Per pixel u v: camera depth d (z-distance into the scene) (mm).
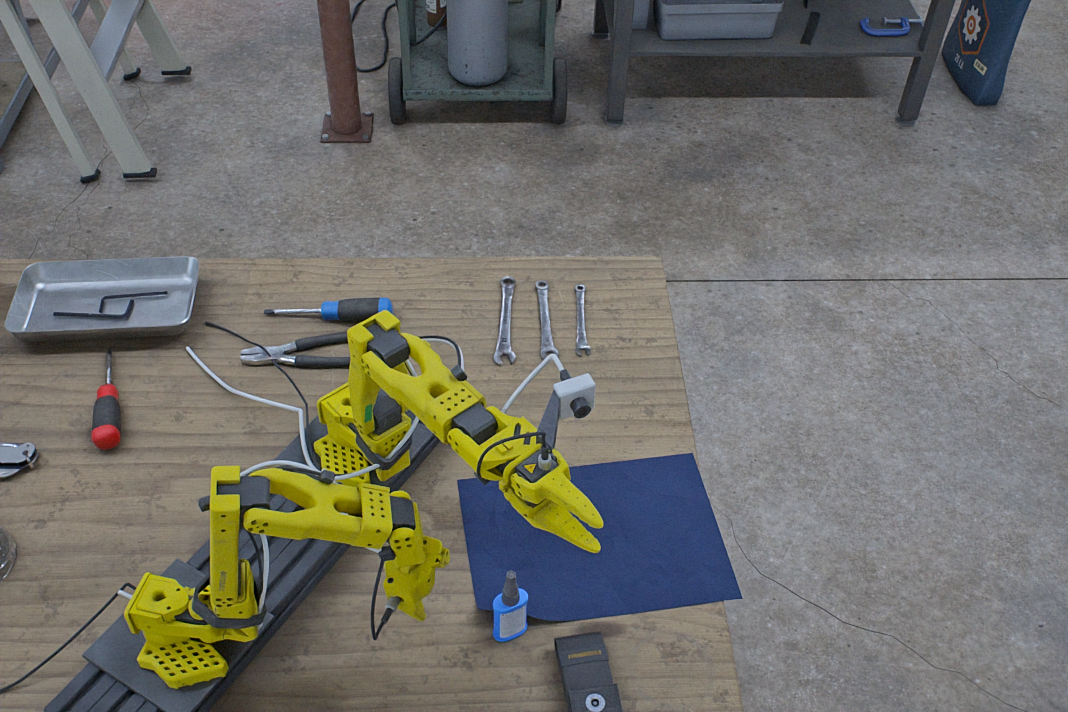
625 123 3385
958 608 2207
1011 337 2760
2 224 2977
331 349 1474
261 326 1502
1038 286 2898
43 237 2943
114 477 1316
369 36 3713
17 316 1465
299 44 3666
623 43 3174
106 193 3082
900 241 3015
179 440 1358
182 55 3601
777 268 2924
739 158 3270
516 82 3288
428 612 1197
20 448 1323
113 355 1457
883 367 2675
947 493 2410
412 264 1599
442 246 2955
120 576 1220
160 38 3381
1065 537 2335
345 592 1213
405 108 3364
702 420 2542
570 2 3909
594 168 3218
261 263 1593
